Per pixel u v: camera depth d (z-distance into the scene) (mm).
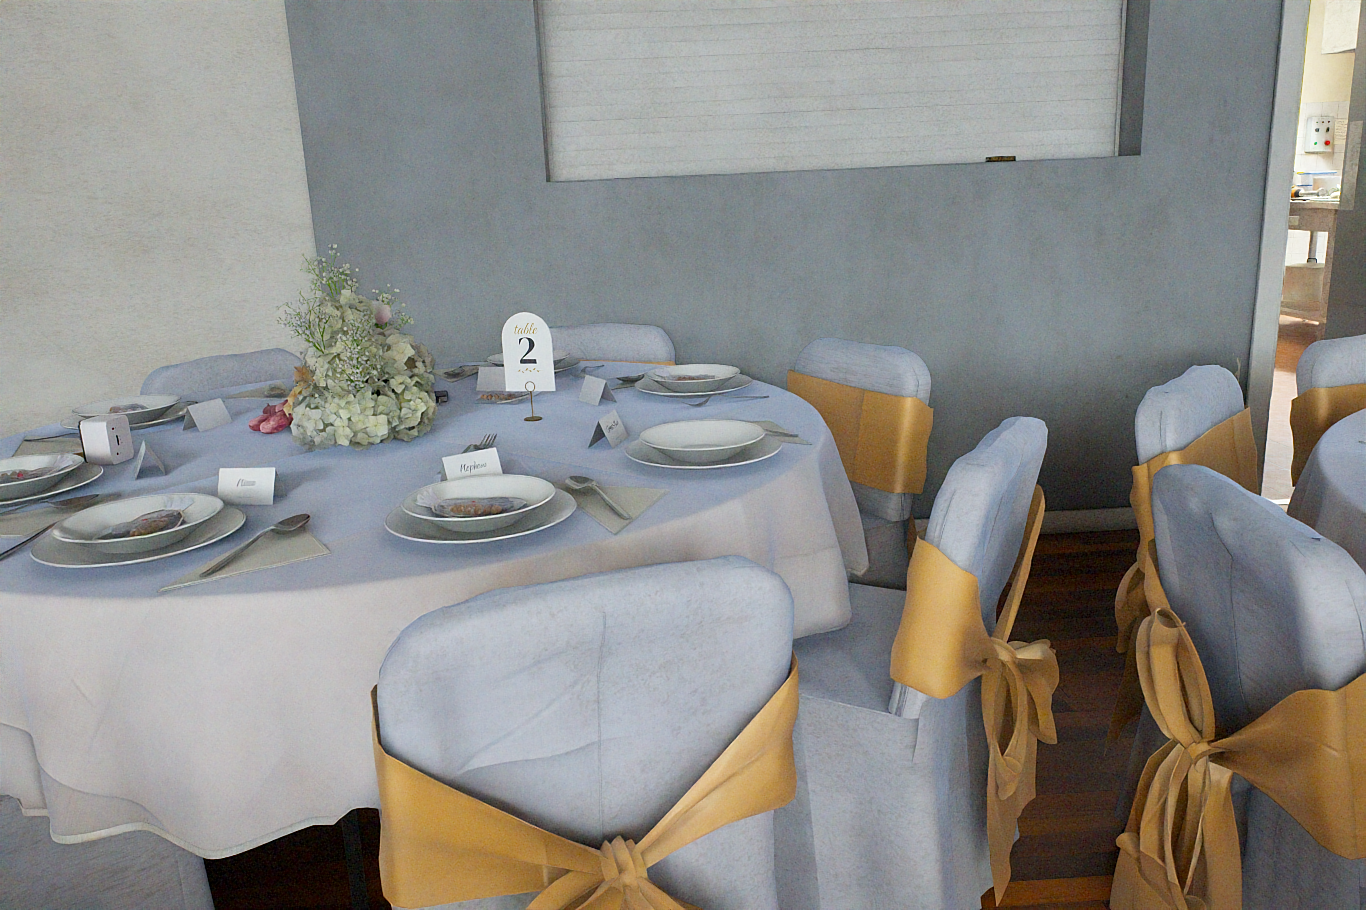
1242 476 1892
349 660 1177
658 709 1055
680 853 1144
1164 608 1222
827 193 3129
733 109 3209
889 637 1646
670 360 2815
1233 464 1853
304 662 1185
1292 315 6709
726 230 3142
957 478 1333
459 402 2188
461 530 1308
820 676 1526
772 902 1206
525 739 1010
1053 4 3179
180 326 3235
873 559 2195
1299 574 994
